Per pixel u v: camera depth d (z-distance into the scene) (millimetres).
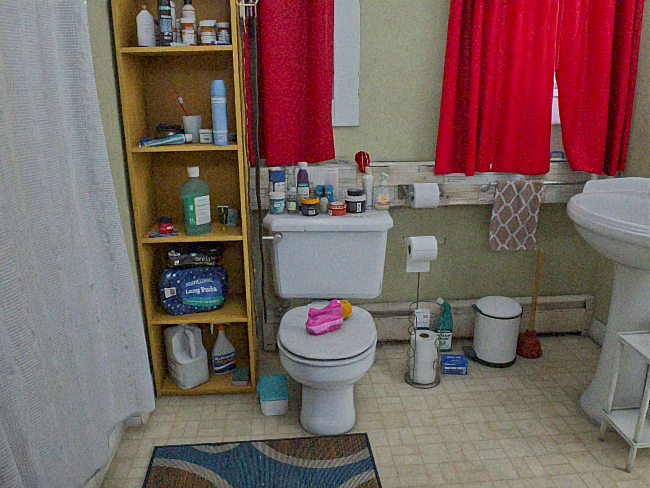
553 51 2129
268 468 1707
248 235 2008
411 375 2213
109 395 1742
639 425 1599
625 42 2076
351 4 2090
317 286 2107
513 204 2225
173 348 2088
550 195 2313
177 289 2003
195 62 1989
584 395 2008
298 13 2046
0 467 926
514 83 2122
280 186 2107
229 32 1809
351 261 2064
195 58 1984
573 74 2113
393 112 2254
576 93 2144
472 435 1871
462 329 2528
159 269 2166
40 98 1277
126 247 1845
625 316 1790
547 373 2263
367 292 2112
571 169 2227
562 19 2089
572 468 1690
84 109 1518
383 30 2147
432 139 2301
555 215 2450
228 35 1803
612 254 1663
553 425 1913
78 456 1479
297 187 2101
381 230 1995
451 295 2541
